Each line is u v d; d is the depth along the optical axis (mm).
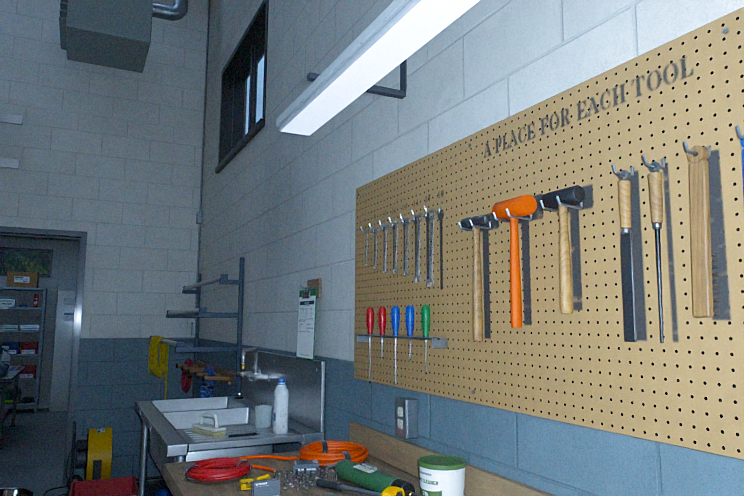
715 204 1015
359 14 2516
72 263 9717
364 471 1698
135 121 5523
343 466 1779
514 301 1398
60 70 5288
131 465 5185
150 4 4736
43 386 9341
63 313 9162
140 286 5381
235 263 4254
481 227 1553
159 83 5659
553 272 1353
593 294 1244
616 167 1210
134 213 5429
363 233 2281
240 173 4286
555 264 1349
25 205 5048
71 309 9217
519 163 1483
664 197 1105
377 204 2188
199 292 5383
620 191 1149
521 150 1479
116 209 5364
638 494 1148
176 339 5262
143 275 5403
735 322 972
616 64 1261
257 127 3813
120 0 4637
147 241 5451
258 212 3778
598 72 1305
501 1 1635
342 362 2451
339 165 2612
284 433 2538
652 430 1098
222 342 4473
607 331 1205
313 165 2913
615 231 1203
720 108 1018
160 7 5038
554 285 1347
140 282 5385
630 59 1229
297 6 3306
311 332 2665
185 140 5708
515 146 1501
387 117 2219
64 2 4491
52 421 8115
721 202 1006
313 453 1965
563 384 1304
